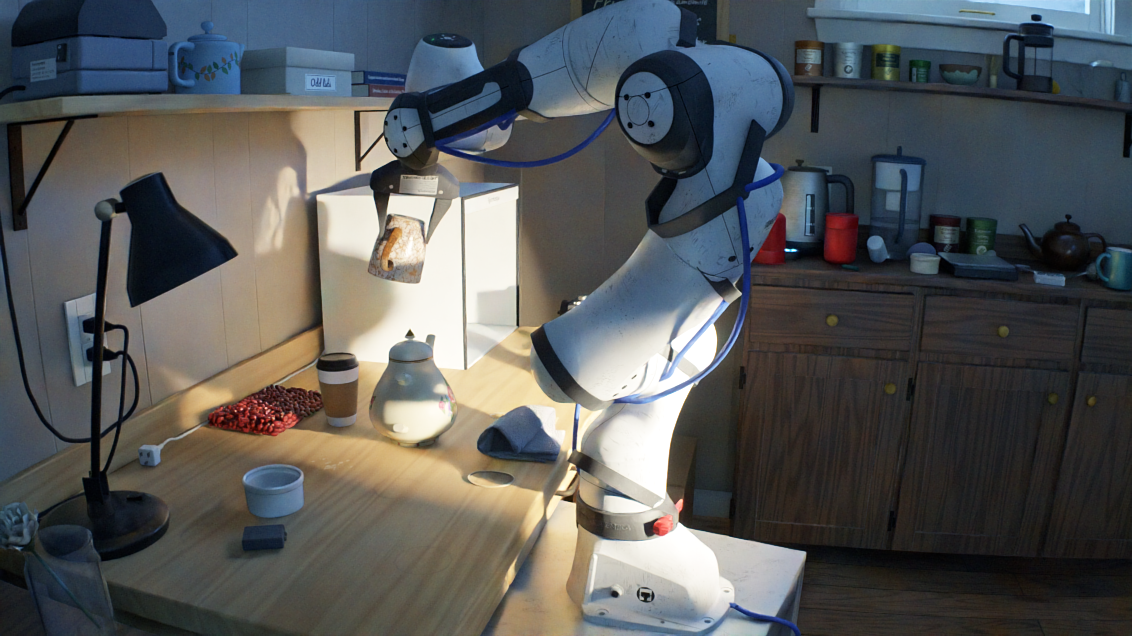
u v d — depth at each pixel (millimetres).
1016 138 2171
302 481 985
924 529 2064
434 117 993
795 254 2090
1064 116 2122
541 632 999
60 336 967
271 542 882
